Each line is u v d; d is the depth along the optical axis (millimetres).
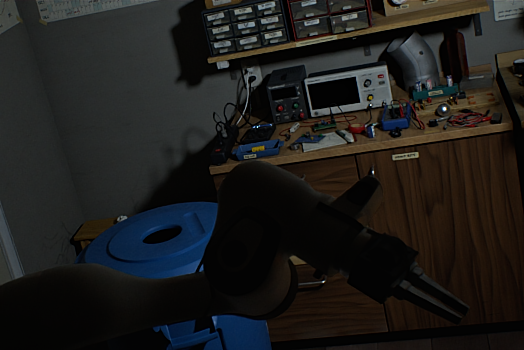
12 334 1100
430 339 3112
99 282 1107
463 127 2758
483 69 3265
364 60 3358
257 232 1044
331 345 3222
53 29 3586
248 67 3436
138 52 3543
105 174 3779
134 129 3672
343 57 3371
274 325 3168
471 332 3081
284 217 1058
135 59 3557
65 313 1082
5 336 1103
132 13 3488
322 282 3018
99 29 3543
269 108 3463
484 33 3227
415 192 2870
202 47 3477
